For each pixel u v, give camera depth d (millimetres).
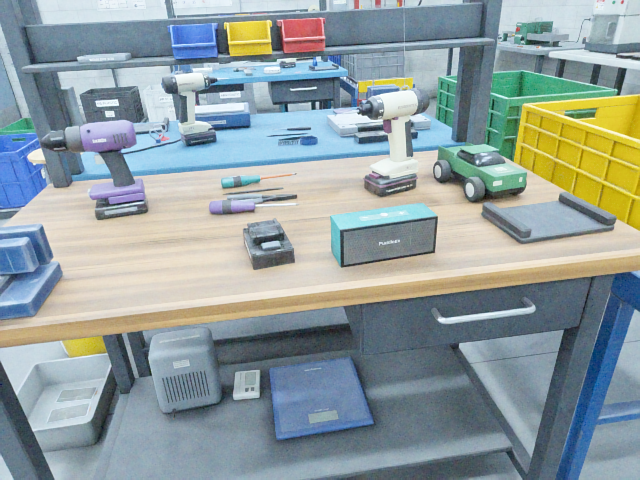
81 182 1284
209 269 818
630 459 1438
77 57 1073
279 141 1529
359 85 3299
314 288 747
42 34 1107
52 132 964
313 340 2013
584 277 874
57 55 1131
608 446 1482
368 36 1213
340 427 1324
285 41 1083
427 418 1364
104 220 1037
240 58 1114
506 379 1758
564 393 1016
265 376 1550
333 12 1175
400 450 1271
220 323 1824
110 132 974
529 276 790
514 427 1561
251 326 1798
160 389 1358
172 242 921
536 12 5018
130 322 718
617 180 1046
